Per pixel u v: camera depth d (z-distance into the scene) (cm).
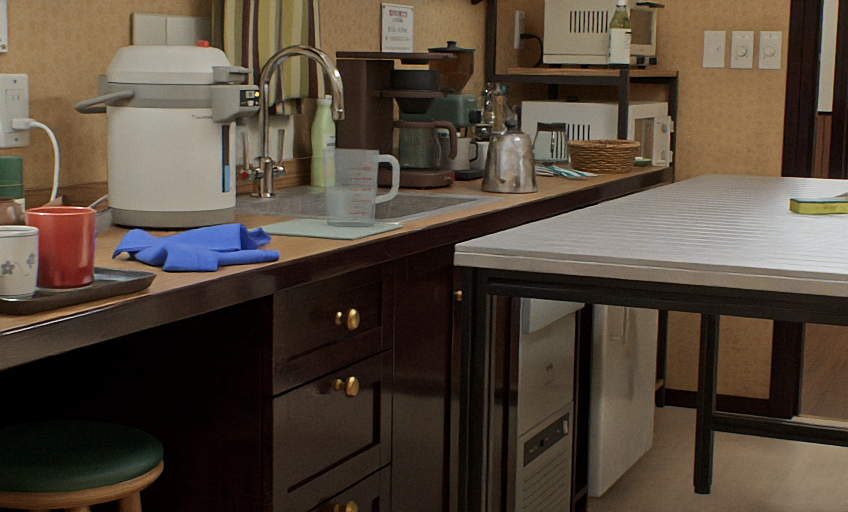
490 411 220.9
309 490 216.4
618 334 364.0
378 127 320.5
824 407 477.2
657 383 464.5
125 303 161.1
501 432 297.5
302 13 297.7
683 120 462.1
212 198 230.0
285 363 206.3
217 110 227.4
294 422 211.9
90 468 187.3
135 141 225.9
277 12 286.5
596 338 353.9
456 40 400.3
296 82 300.4
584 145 366.0
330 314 220.2
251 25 278.2
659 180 384.9
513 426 301.9
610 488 381.3
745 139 454.7
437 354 261.7
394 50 361.1
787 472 399.4
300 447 214.3
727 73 454.4
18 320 148.9
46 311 154.5
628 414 379.4
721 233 236.9
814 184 341.0
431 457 262.8
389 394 241.2
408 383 250.3
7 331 143.0
